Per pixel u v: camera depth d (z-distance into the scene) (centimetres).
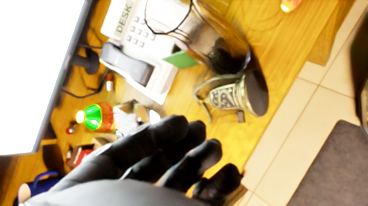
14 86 45.1
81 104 64.3
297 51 33.6
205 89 41.9
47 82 49.8
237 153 37.4
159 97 47.7
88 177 9.6
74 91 67.0
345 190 86.9
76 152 51.0
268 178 103.5
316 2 32.8
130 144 12.6
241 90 30.7
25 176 80.1
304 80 98.8
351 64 89.8
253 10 38.0
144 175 14.2
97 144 53.6
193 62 41.5
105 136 57.0
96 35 63.2
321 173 91.7
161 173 14.8
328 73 93.9
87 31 66.0
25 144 52.9
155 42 45.9
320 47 74.1
